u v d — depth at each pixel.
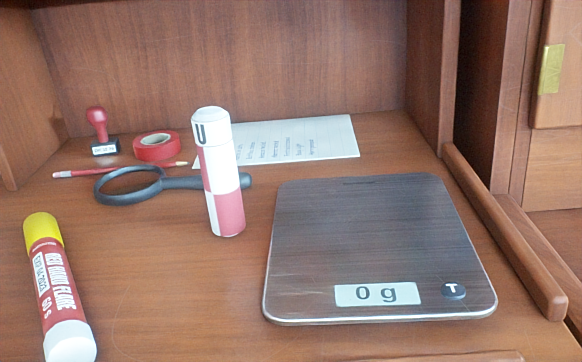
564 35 0.456
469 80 0.584
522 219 0.503
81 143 0.760
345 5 0.699
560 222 0.539
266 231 0.500
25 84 0.670
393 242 0.433
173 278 0.446
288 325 0.363
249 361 0.354
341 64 0.737
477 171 0.583
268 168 0.626
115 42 0.720
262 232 0.499
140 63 0.734
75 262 0.481
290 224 0.473
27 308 0.427
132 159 0.689
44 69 0.723
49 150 0.718
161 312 0.407
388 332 0.366
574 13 0.448
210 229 0.512
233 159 0.466
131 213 0.556
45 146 0.708
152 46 0.723
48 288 0.398
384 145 0.656
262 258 0.460
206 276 0.444
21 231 0.543
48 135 0.719
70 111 0.767
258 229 0.504
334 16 0.706
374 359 0.319
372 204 0.492
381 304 0.366
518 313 0.371
